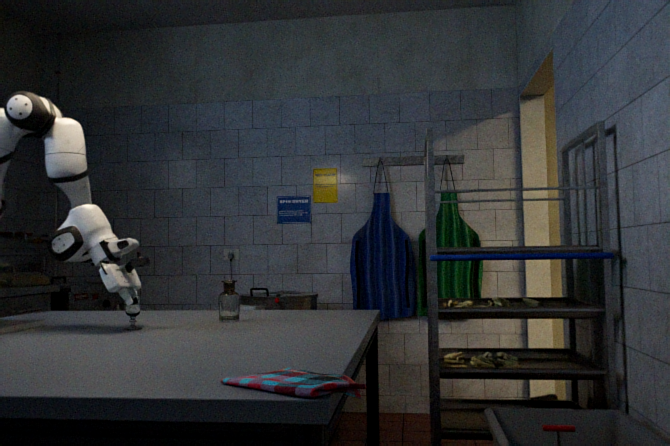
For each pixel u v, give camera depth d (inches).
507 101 156.77
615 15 82.20
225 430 33.94
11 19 161.50
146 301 165.80
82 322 75.23
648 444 64.96
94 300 150.16
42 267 170.25
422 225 157.59
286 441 33.51
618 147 82.20
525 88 146.73
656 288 70.46
